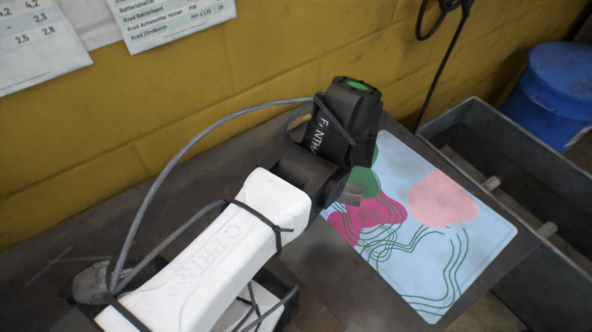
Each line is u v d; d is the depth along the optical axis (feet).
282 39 2.546
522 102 5.336
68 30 1.700
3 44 1.588
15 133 1.907
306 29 2.615
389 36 3.282
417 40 3.612
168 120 2.454
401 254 2.306
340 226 2.432
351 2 2.691
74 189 2.396
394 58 3.596
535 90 5.059
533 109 5.195
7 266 2.298
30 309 2.135
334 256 2.308
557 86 4.750
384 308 2.110
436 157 2.782
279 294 1.589
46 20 1.620
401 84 4.069
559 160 4.014
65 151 2.157
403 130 2.957
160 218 2.493
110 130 2.239
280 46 2.582
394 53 3.531
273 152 1.136
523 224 3.480
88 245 2.378
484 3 3.885
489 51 4.892
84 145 2.205
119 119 2.221
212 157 2.814
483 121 4.631
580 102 4.659
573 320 3.542
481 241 2.352
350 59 3.179
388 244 2.348
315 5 2.505
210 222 2.469
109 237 2.411
